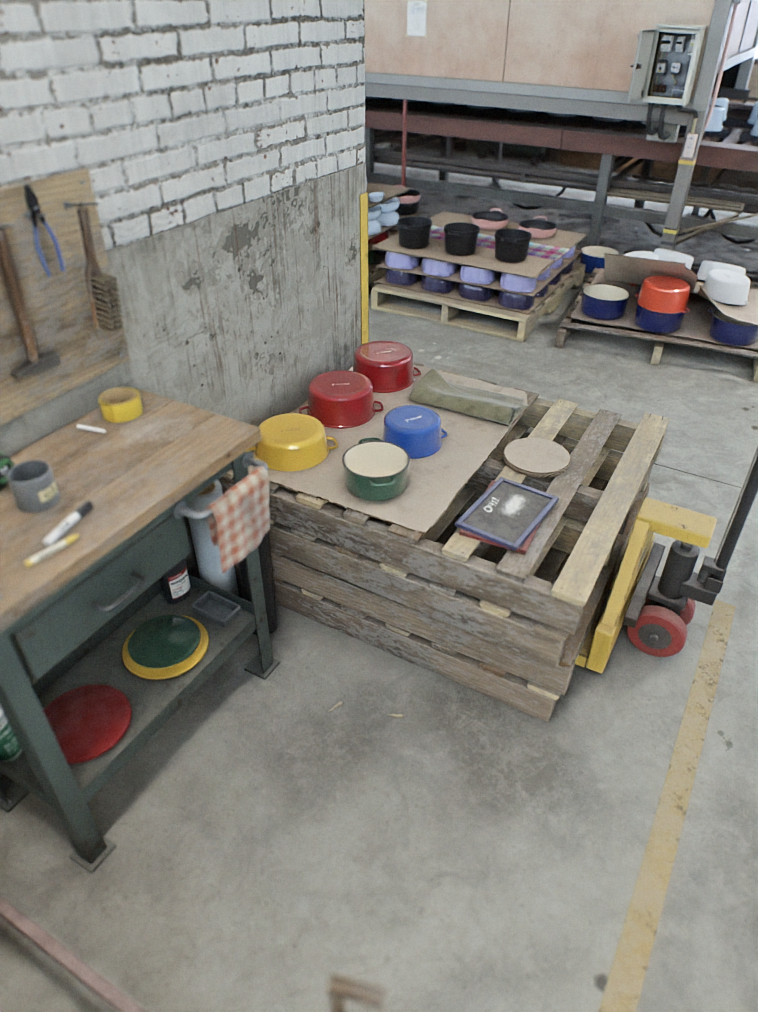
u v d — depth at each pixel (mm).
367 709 2082
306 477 2158
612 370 3906
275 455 2161
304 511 2095
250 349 2272
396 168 8047
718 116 5122
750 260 5713
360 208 2571
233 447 1639
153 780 1888
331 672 2191
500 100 4924
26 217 1450
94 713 1772
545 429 2413
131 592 1465
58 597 1352
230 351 2188
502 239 4135
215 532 1646
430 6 4835
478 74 4918
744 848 1749
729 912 1626
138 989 1490
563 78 4670
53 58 1413
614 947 1566
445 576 1946
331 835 1772
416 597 2033
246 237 2089
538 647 1888
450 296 4381
